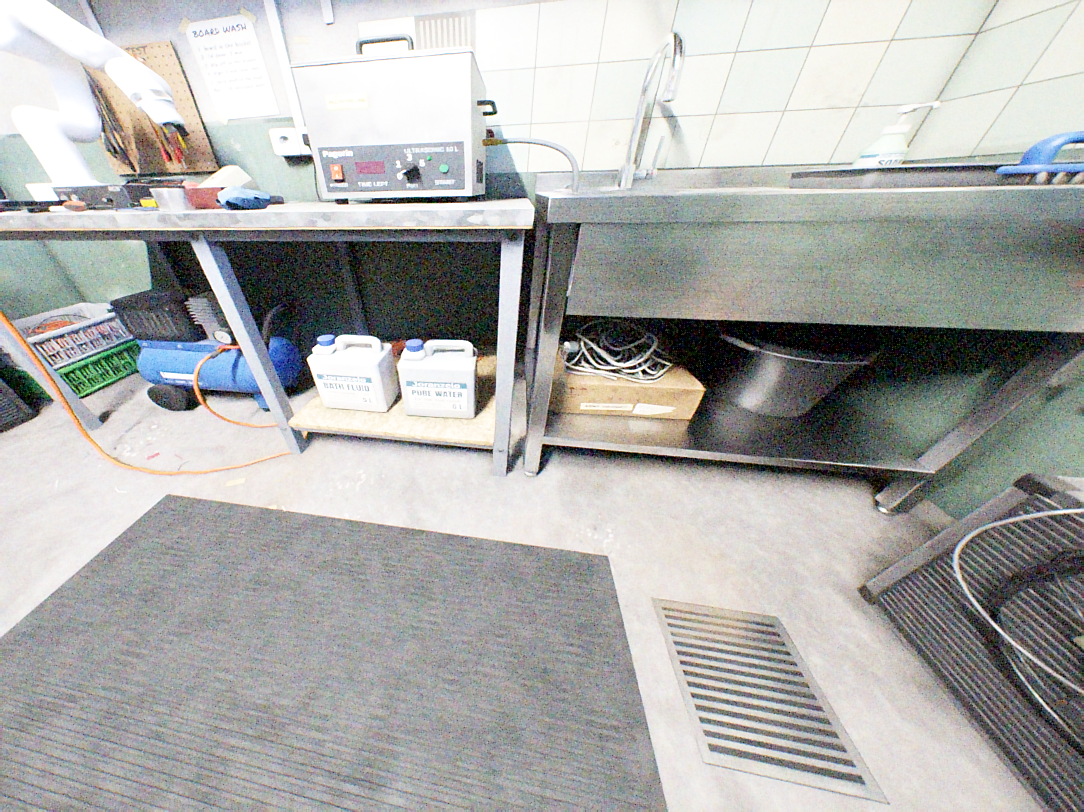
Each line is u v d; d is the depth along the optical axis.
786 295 0.510
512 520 0.765
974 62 0.698
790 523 0.744
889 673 0.514
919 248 0.450
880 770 0.430
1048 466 0.571
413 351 0.825
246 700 0.499
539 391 0.710
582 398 0.833
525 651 0.546
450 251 1.136
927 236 0.442
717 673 0.518
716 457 0.735
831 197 0.430
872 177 0.532
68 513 0.806
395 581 0.648
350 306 1.269
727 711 0.482
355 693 0.504
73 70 0.826
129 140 1.084
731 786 0.421
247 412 1.165
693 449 0.738
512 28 0.803
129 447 1.013
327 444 1.008
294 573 0.664
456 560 0.681
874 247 0.458
